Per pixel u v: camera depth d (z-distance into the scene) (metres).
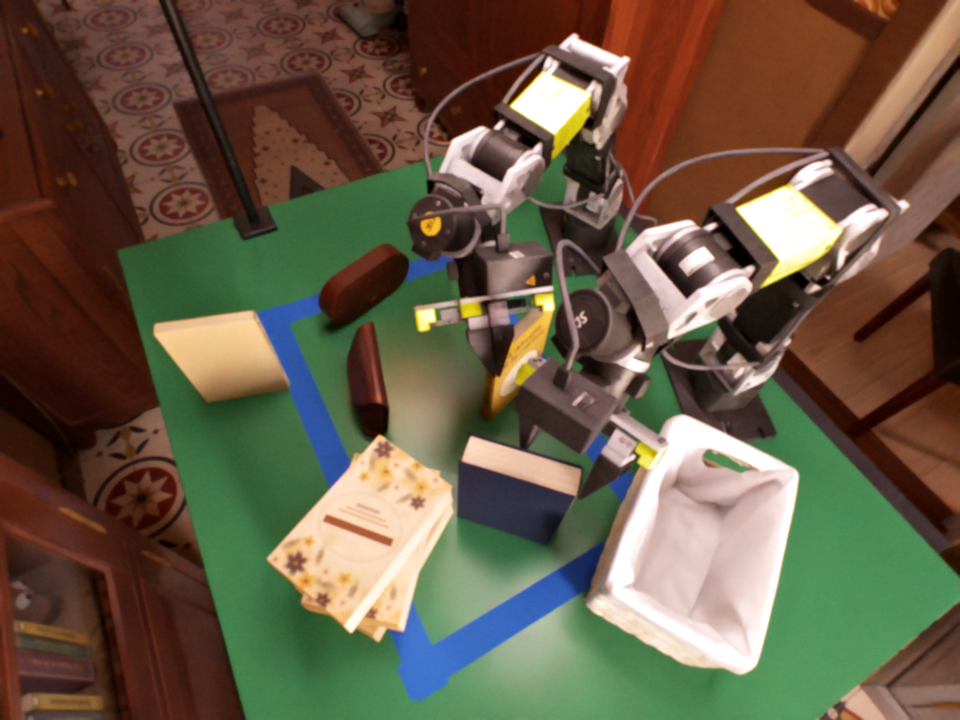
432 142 2.593
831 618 0.689
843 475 0.795
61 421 1.530
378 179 1.077
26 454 1.431
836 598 0.702
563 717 0.615
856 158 1.457
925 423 1.921
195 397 0.799
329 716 0.602
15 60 1.301
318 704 0.608
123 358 1.478
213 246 0.958
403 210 1.035
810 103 1.440
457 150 0.584
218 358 0.718
